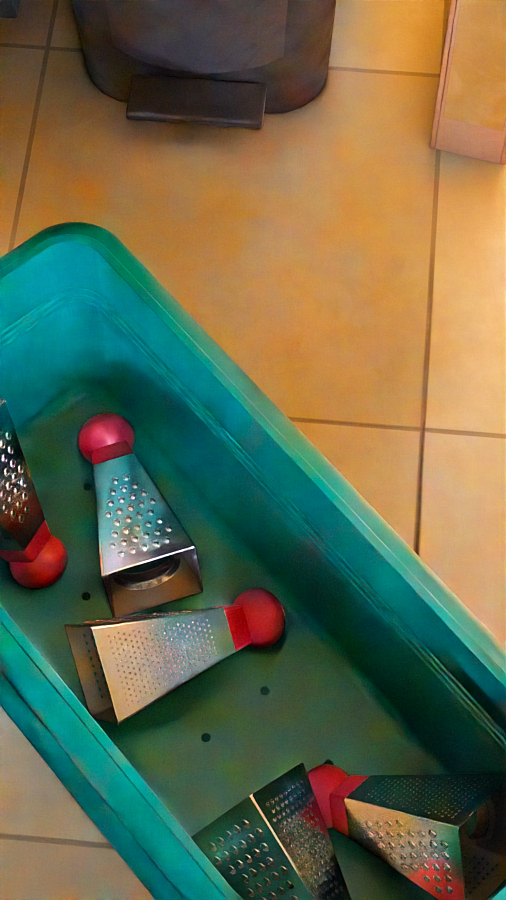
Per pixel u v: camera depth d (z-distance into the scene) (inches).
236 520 44.95
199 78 50.43
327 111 51.99
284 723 43.26
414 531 45.93
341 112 51.97
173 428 44.98
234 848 39.69
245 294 49.19
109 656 41.02
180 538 42.93
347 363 48.18
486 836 40.39
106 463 44.86
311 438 47.16
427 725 42.24
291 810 39.96
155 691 41.54
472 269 49.51
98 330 45.18
